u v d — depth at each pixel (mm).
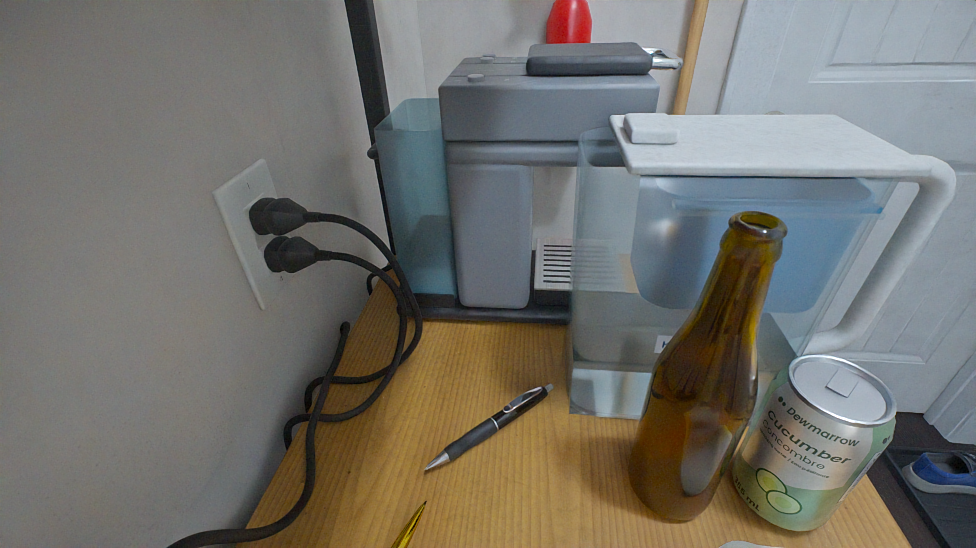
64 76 230
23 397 217
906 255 322
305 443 377
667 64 370
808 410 264
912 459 1305
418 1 849
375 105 525
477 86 364
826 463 266
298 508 323
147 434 288
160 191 291
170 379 304
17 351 214
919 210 307
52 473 231
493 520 331
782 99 953
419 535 324
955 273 1144
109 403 261
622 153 284
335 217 375
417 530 327
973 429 1309
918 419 1420
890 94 926
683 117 333
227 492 366
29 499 221
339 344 473
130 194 270
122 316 267
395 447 384
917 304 1208
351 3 467
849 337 369
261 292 393
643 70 370
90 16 242
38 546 226
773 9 786
